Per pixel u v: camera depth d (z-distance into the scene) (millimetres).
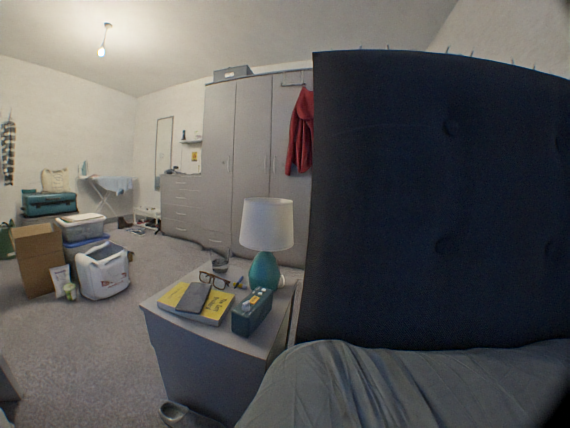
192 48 1972
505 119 158
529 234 147
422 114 214
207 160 2099
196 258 1999
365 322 257
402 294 235
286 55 2101
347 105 263
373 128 244
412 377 150
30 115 1705
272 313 509
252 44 1918
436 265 222
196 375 440
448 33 1012
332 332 285
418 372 155
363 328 258
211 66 2413
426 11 990
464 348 186
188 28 1613
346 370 183
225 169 2022
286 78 1719
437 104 206
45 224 1223
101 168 2851
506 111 156
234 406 400
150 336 502
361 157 257
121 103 3046
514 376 85
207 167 2104
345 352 213
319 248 305
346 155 271
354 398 143
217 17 1481
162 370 504
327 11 1310
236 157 1966
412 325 227
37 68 1639
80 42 1497
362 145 255
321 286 301
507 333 152
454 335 196
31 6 812
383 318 246
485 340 170
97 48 1682
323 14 1356
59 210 1859
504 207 168
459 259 204
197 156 2853
